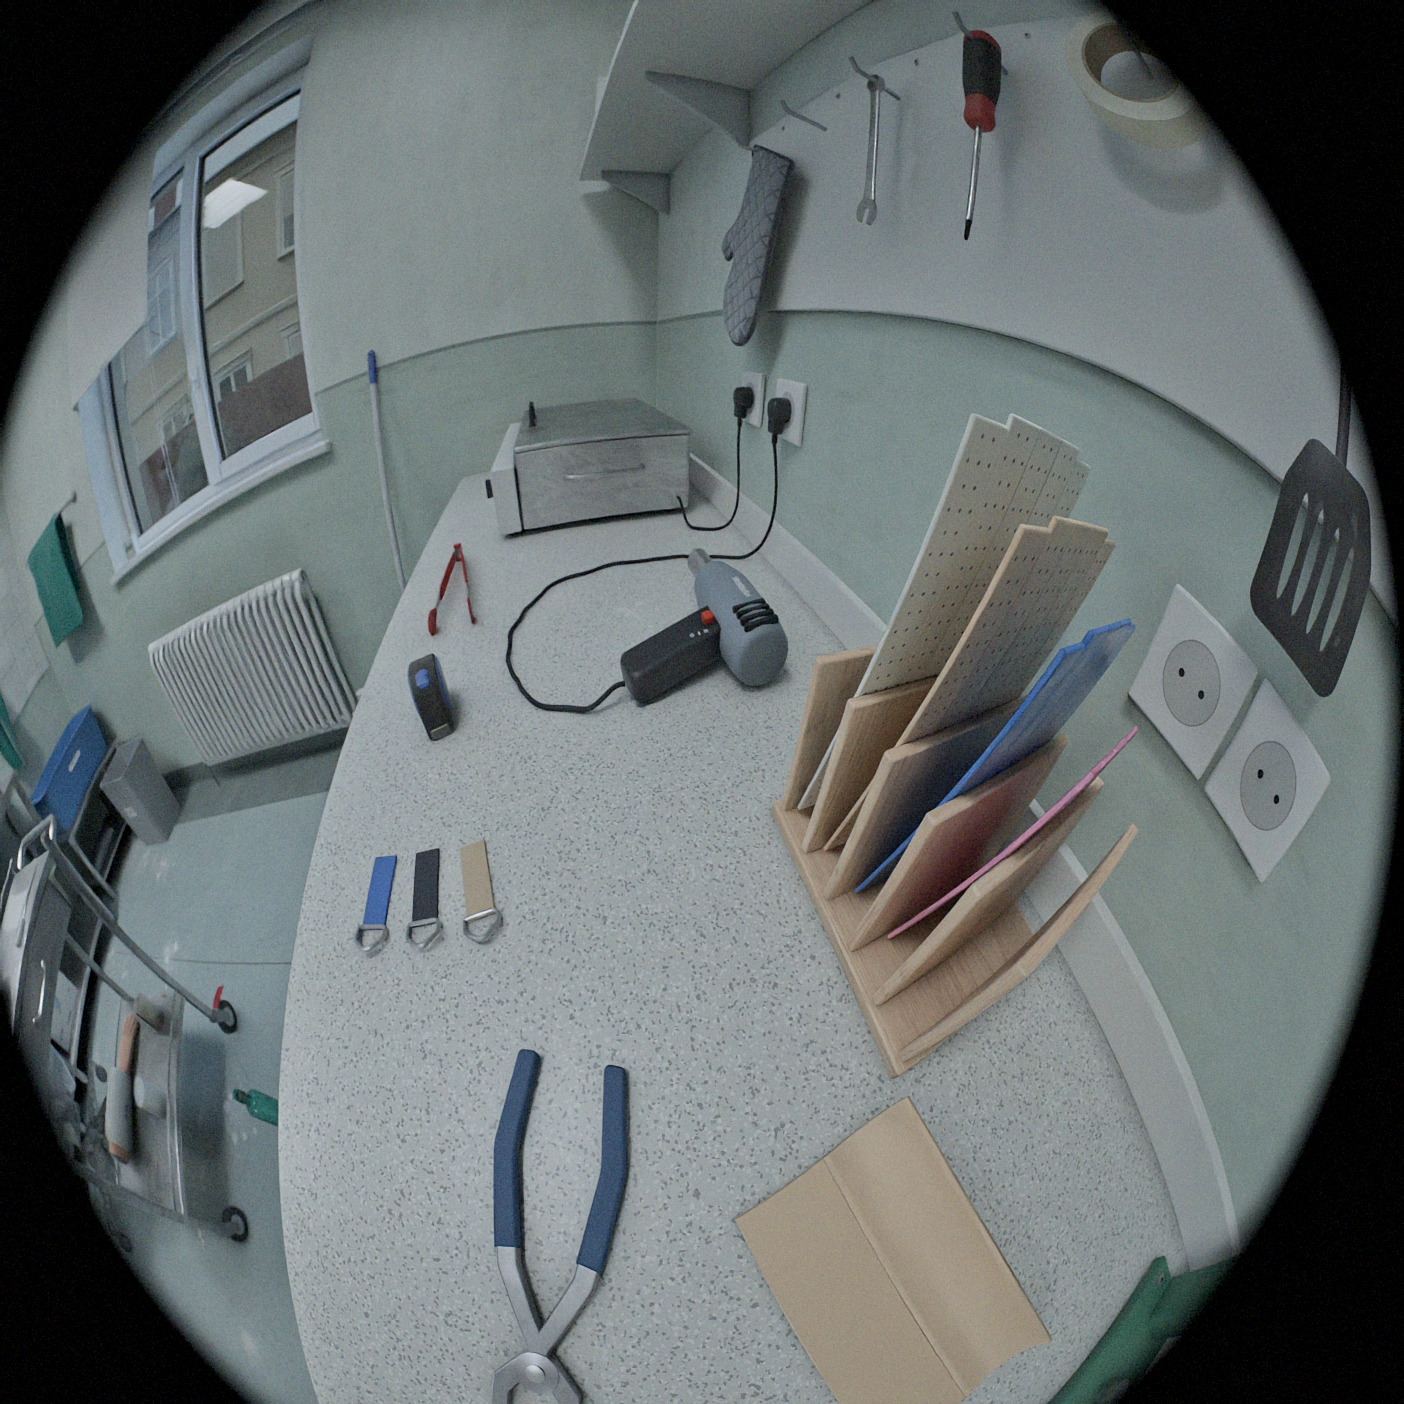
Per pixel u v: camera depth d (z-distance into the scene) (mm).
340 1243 109
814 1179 180
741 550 766
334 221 583
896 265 305
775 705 477
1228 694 114
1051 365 206
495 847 344
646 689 457
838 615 564
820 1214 164
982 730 241
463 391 1078
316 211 528
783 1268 142
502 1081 220
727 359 762
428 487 1200
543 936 294
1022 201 149
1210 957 114
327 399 895
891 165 245
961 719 237
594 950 290
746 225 463
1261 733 87
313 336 762
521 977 271
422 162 602
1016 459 151
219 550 924
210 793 1263
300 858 1158
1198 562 130
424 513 1241
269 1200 386
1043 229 147
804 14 172
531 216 836
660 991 272
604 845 352
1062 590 172
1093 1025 205
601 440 760
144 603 786
